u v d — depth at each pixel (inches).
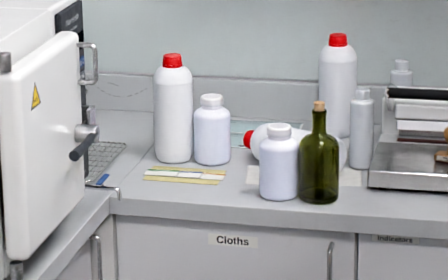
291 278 103.38
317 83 121.64
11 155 84.05
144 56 127.02
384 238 100.26
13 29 88.33
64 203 92.07
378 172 102.90
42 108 87.07
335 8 120.24
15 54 87.99
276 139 101.64
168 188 106.15
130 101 127.25
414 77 119.47
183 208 103.08
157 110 111.26
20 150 83.94
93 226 101.29
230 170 109.79
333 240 101.58
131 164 112.22
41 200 87.53
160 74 110.52
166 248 106.08
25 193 84.77
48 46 89.60
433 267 99.61
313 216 99.95
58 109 90.14
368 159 108.15
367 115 107.40
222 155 110.68
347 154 112.57
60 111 90.55
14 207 84.86
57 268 93.54
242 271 104.52
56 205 90.46
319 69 116.55
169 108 110.50
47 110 88.02
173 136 111.03
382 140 110.42
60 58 90.15
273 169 101.58
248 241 103.75
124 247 107.21
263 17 122.52
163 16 125.49
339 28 120.56
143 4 125.82
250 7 122.68
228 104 124.28
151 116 125.55
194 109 125.44
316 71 122.16
